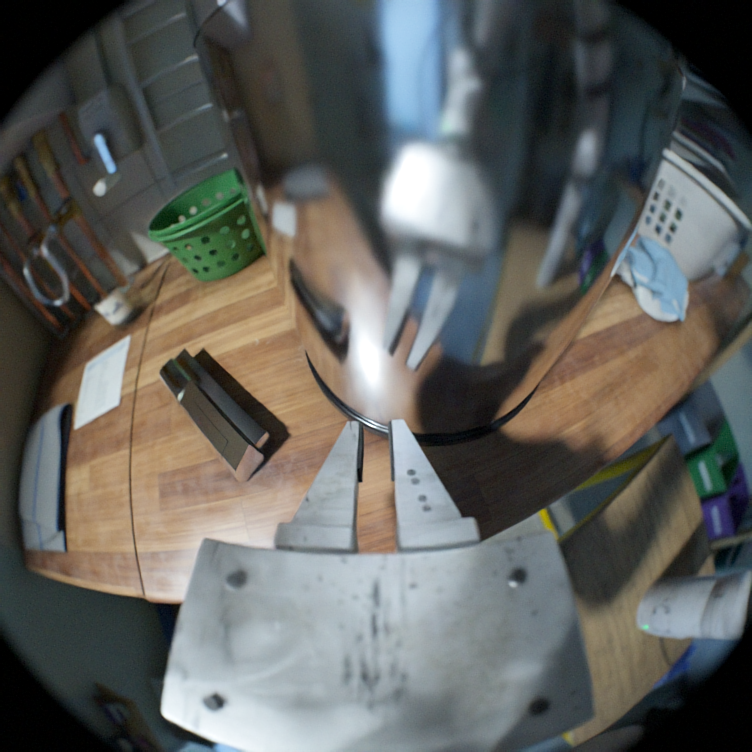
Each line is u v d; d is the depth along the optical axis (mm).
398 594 67
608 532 264
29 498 184
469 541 90
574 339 273
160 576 177
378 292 101
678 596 123
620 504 280
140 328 346
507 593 62
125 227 366
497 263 78
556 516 927
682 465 277
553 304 94
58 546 164
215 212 269
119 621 477
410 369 140
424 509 106
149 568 180
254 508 215
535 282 83
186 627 51
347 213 76
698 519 216
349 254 90
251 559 77
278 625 58
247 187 91
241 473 213
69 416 272
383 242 81
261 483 226
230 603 62
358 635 57
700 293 314
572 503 940
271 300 334
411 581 70
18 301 260
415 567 74
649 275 284
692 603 89
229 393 273
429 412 179
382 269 91
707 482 611
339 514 107
